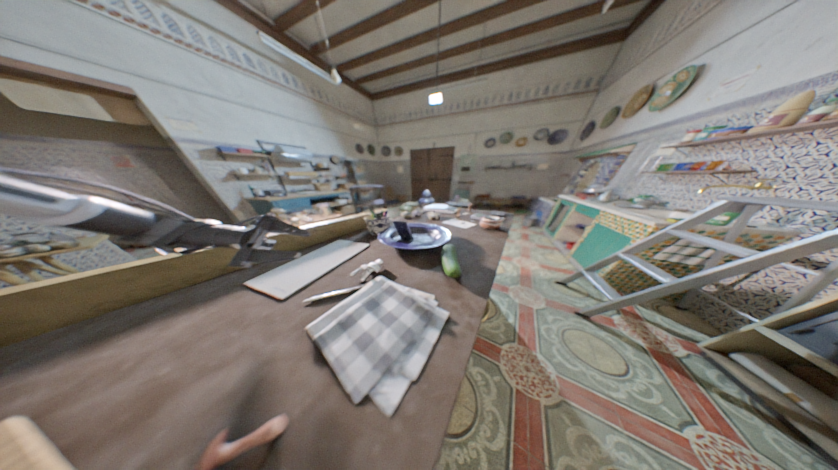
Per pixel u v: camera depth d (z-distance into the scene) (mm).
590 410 666
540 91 3227
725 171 1042
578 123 3290
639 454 561
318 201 3698
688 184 1318
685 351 880
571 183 2966
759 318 871
